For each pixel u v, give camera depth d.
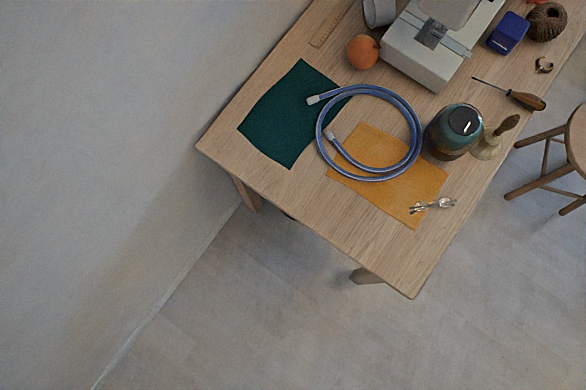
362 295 1.641
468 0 0.746
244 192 1.366
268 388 1.570
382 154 0.965
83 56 0.531
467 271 1.665
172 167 0.971
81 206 0.740
